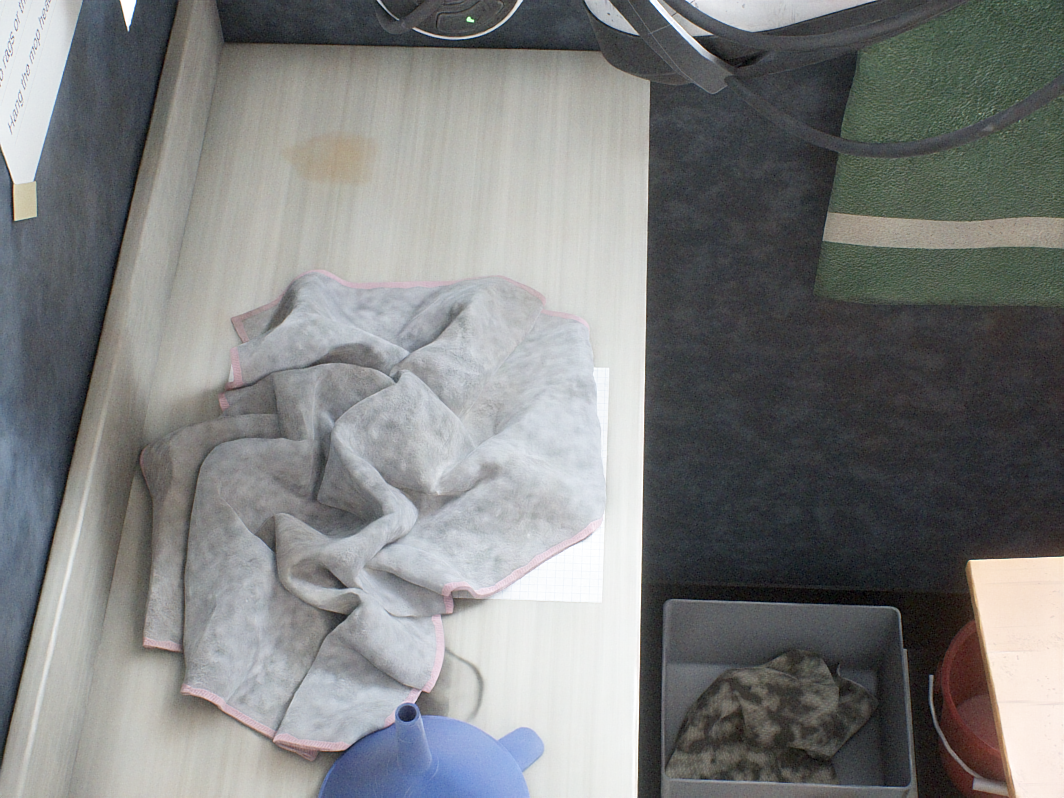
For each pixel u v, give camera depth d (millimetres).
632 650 1063
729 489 1804
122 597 1088
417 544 1102
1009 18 1186
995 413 1684
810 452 1747
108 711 1045
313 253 1238
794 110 1390
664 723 1837
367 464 1072
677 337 1617
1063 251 1362
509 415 1144
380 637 1034
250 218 1257
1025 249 1365
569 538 1102
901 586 1935
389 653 1037
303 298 1170
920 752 1955
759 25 871
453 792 954
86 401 1072
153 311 1170
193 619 1059
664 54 890
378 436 1097
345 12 1332
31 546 989
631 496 1123
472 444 1135
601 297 1213
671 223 1498
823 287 1412
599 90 1322
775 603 1913
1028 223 1342
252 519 1101
